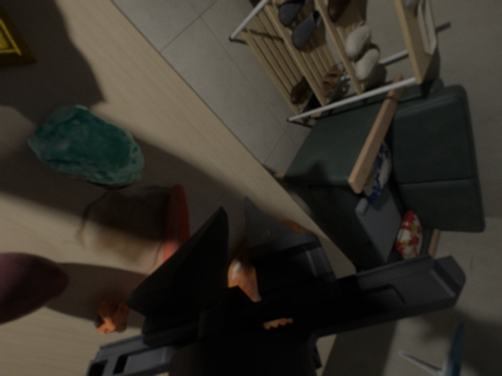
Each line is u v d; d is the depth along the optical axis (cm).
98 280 23.8
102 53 23.0
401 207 158.9
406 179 135.7
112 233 24.3
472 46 89.3
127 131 22.7
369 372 148.8
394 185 162.3
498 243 146.4
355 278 8.5
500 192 136.9
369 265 170.3
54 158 19.1
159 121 26.8
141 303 9.6
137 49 25.0
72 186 22.1
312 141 125.7
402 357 142.8
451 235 166.3
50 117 19.2
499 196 139.6
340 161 98.9
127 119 24.7
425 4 77.8
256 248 8.5
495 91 97.3
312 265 7.6
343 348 167.0
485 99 101.6
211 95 109.6
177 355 7.2
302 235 8.0
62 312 22.1
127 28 24.3
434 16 88.0
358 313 7.9
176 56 98.3
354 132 105.3
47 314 21.4
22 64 19.3
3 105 19.0
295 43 99.3
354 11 95.6
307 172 110.2
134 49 24.8
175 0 96.9
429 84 101.4
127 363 10.4
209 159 31.1
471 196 125.7
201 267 11.4
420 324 146.9
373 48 104.2
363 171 89.6
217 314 7.3
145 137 25.9
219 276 12.8
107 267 24.3
